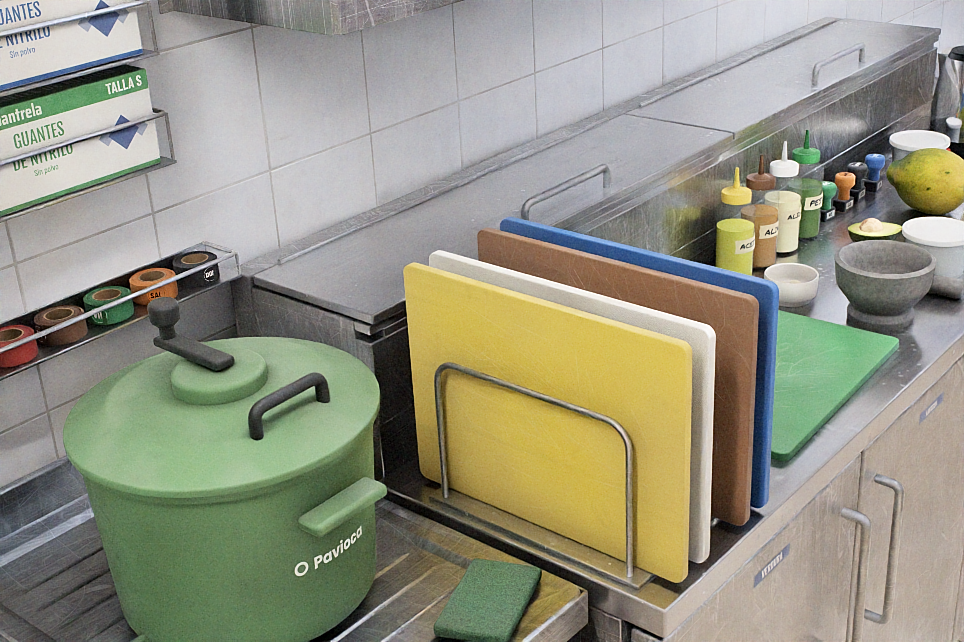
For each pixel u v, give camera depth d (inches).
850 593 74.85
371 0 58.24
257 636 53.03
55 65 57.03
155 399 53.41
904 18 133.49
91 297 63.23
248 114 69.68
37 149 57.23
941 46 143.07
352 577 55.15
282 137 71.94
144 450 50.38
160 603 52.63
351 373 55.85
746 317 56.35
